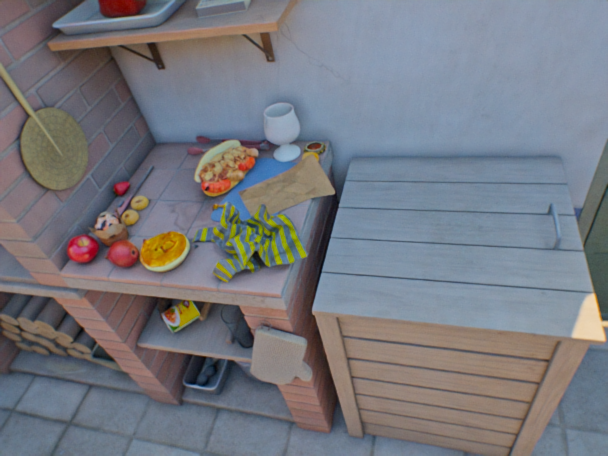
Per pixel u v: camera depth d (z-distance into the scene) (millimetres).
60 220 1141
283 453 1558
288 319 1061
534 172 1168
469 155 1264
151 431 1700
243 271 1029
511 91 1102
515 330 873
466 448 1418
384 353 1099
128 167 1382
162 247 1077
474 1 977
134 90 1376
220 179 1212
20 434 1790
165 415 1735
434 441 1439
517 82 1083
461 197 1152
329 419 1551
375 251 1078
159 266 1042
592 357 1596
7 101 988
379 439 1533
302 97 1254
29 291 1258
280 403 1644
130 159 1389
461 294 951
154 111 1418
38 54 1058
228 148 1276
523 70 1059
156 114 1425
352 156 1363
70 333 1769
